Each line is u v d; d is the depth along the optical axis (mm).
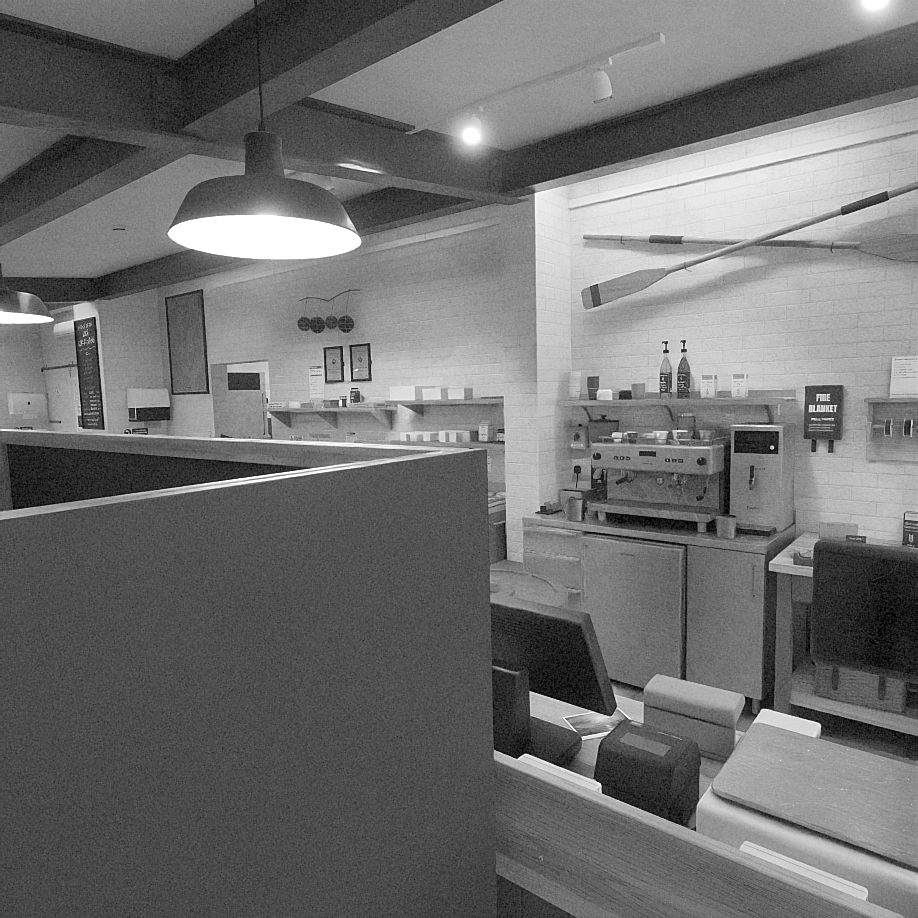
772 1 2243
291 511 646
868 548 835
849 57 2717
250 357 6733
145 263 6531
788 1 2254
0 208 3583
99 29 1999
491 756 954
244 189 1368
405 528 783
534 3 2097
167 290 7670
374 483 737
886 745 2979
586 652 1262
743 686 3226
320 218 1413
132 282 6879
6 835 460
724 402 3533
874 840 920
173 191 3974
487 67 2568
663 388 3829
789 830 970
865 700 2915
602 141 3436
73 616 489
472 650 904
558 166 3611
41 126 2042
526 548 3976
